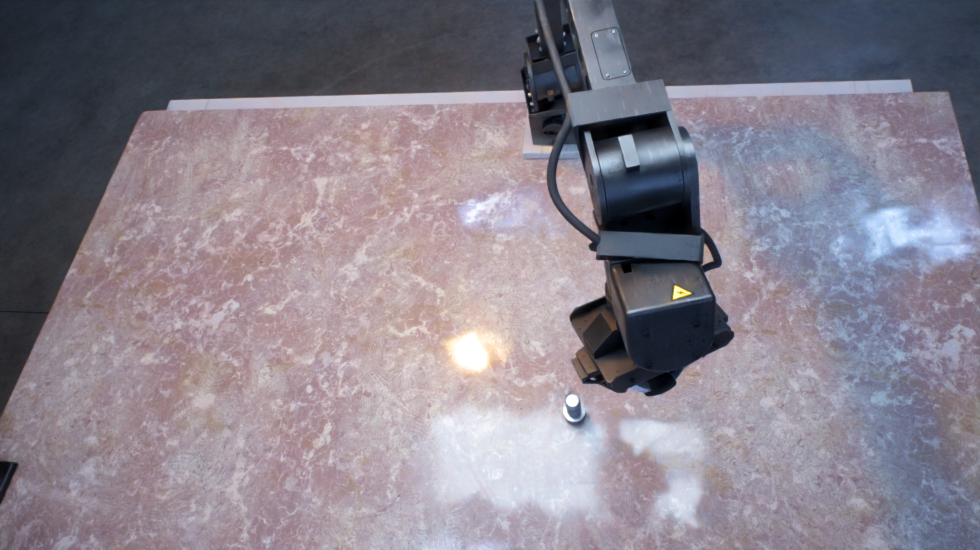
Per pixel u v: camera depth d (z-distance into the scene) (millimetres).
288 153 1211
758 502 816
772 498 815
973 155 1874
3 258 2259
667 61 2214
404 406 946
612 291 469
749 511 812
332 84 2410
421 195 1119
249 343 1034
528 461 882
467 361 963
